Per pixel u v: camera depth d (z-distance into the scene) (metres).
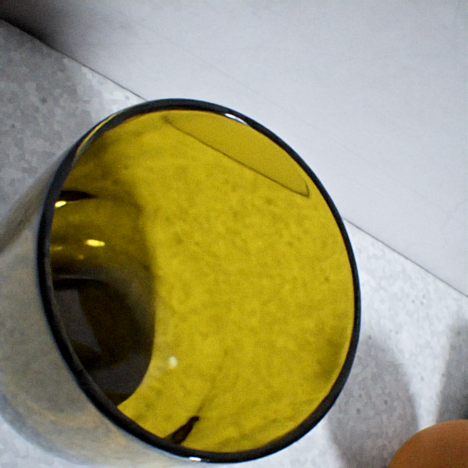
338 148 0.252
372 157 0.251
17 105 0.219
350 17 0.195
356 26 0.198
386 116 0.230
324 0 0.192
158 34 0.220
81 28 0.225
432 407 0.285
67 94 0.230
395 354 0.281
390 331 0.283
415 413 0.279
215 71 0.231
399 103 0.222
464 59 0.197
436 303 0.305
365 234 0.292
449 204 0.264
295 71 0.222
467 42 0.191
